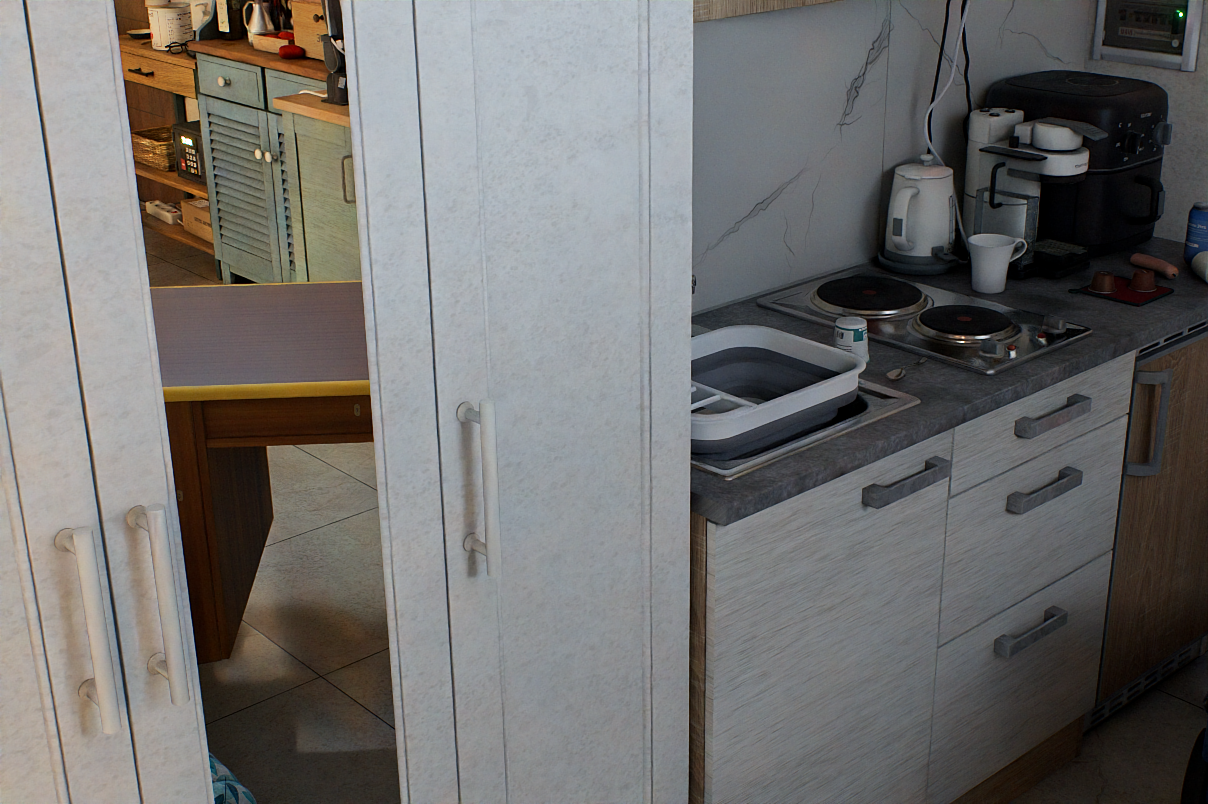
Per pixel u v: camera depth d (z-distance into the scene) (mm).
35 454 1419
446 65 1602
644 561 2018
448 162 1637
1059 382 2510
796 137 2775
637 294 1886
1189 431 2864
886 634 2371
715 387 2465
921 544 2369
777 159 2757
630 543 1997
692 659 2139
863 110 2877
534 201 1741
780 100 2722
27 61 1319
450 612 1810
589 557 1954
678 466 2005
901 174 2876
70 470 1446
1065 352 2518
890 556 2322
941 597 2449
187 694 1538
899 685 2435
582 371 1860
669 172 1854
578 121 1752
